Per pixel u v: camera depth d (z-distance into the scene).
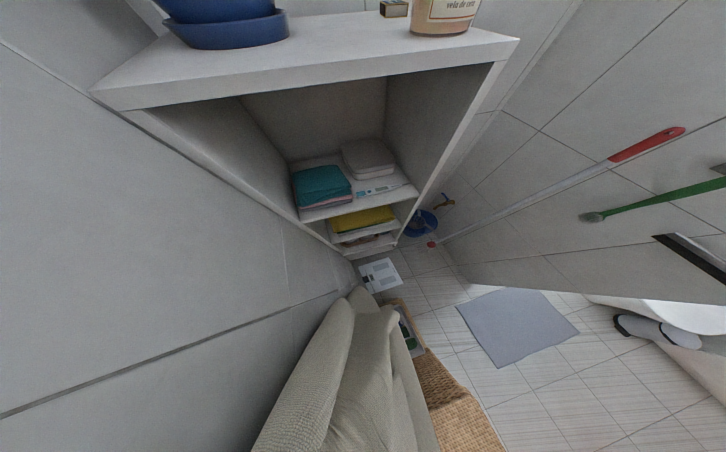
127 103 0.138
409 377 0.315
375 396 0.150
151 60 0.165
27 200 0.087
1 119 0.089
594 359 1.065
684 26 0.295
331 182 0.443
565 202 0.551
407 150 0.455
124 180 0.131
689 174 0.341
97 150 0.122
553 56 0.452
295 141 0.512
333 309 0.269
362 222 0.719
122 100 0.135
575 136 0.471
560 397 0.978
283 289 0.282
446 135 0.295
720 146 0.304
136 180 0.138
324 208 0.468
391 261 1.456
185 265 0.149
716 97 0.293
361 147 0.528
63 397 0.077
